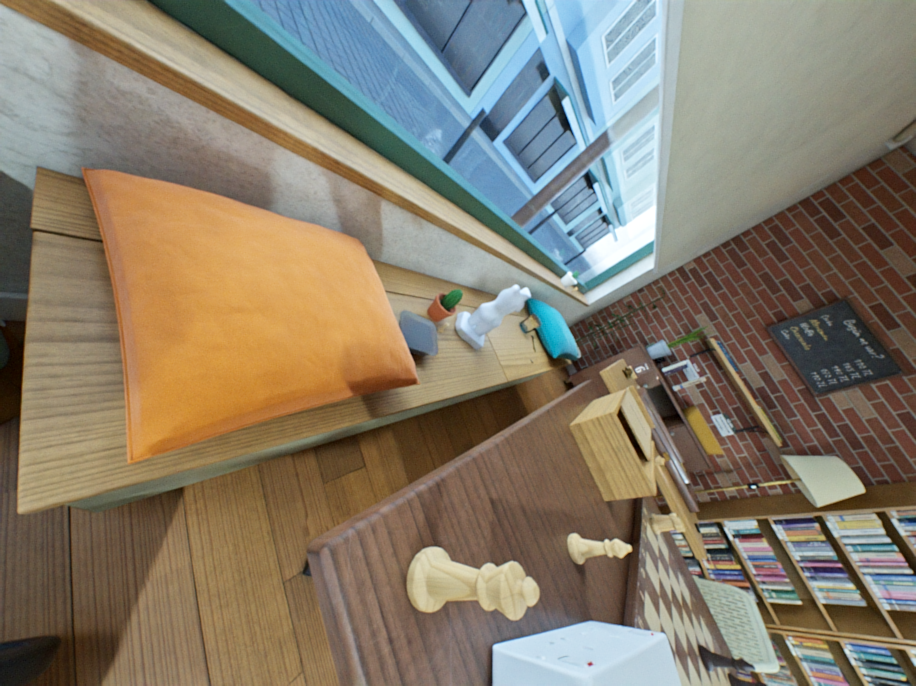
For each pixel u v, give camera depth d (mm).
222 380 283
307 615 594
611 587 289
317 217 555
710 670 347
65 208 319
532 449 299
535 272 1226
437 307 778
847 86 749
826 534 1856
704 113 640
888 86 831
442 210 706
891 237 1617
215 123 353
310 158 428
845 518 1652
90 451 256
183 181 399
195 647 462
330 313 405
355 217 594
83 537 430
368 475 856
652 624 294
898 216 1592
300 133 402
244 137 381
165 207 314
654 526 448
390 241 709
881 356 1669
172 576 481
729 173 984
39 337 262
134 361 258
